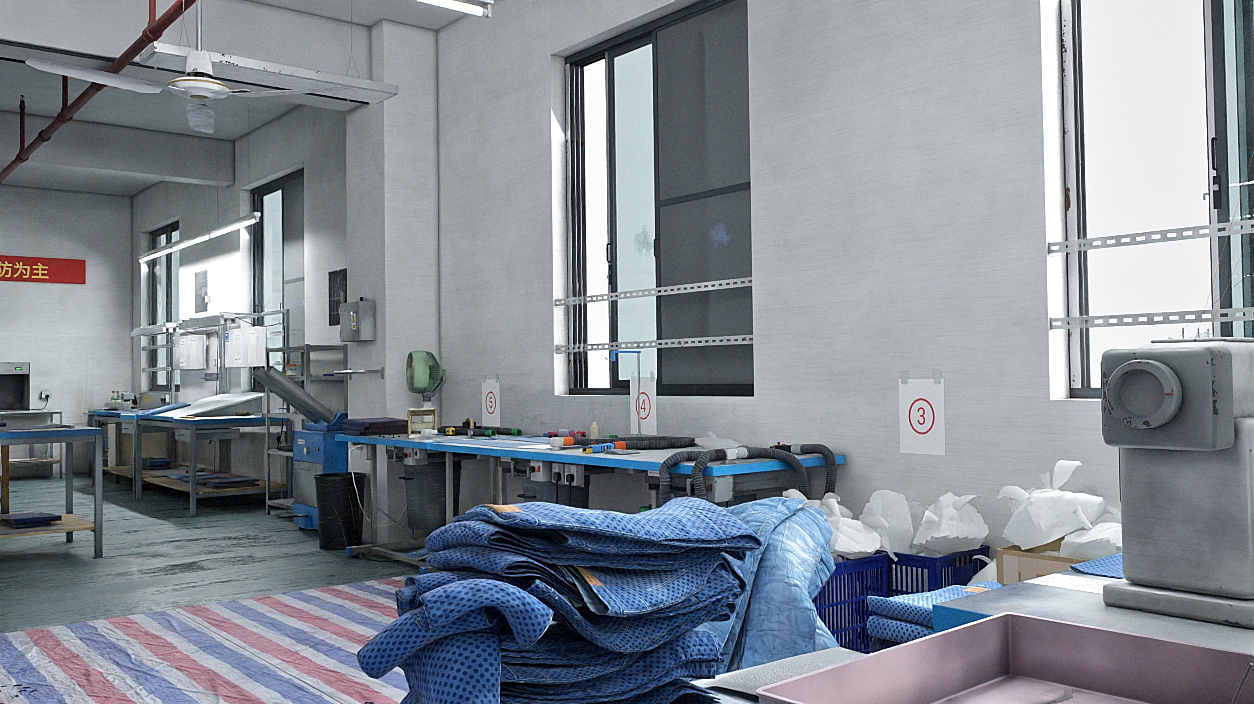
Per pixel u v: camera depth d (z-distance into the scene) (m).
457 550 1.675
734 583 1.861
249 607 5.086
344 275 8.329
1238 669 1.170
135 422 9.941
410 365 6.769
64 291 12.786
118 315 13.168
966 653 1.308
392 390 6.878
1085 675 1.300
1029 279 3.763
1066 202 3.799
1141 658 1.250
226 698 3.621
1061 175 3.794
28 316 12.532
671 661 1.789
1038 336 3.735
